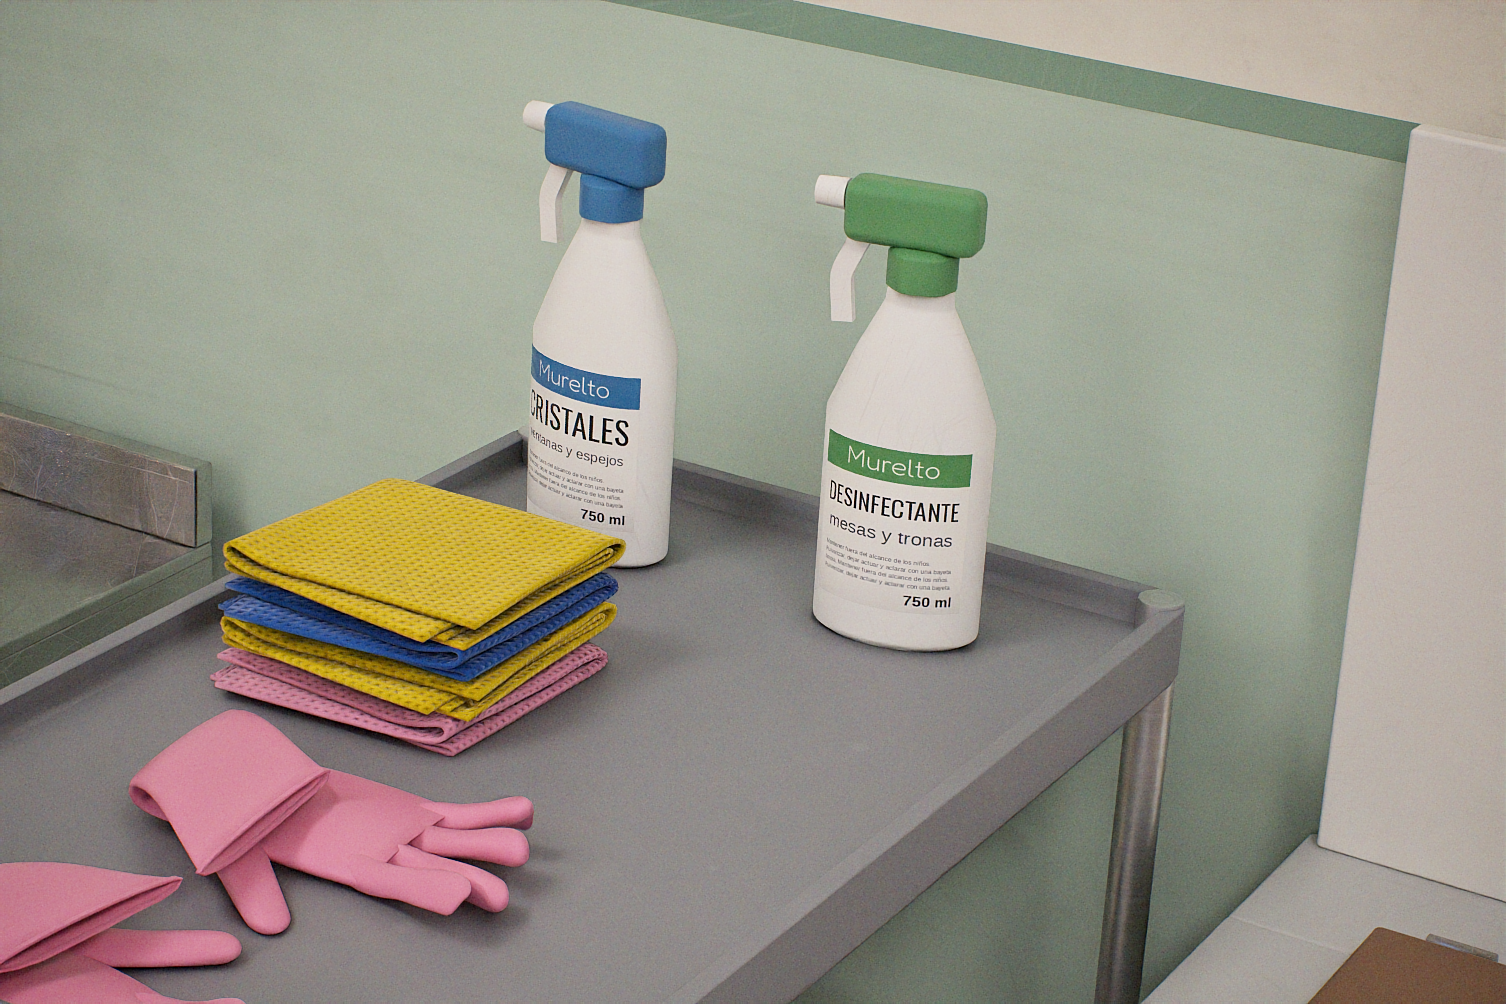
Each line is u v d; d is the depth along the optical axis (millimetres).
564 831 1736
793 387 2214
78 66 2435
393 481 1949
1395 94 1952
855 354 1927
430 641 1800
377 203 2338
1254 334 2040
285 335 2413
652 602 2003
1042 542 2156
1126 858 2049
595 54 2214
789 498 2116
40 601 2343
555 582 1853
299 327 2404
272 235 2392
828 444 1944
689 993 1560
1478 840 2017
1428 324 1937
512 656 1842
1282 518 2067
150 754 1788
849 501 1939
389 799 1726
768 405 2228
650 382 1999
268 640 1845
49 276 2508
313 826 1689
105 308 2490
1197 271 2047
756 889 1691
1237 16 1986
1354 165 1977
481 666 1795
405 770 1788
